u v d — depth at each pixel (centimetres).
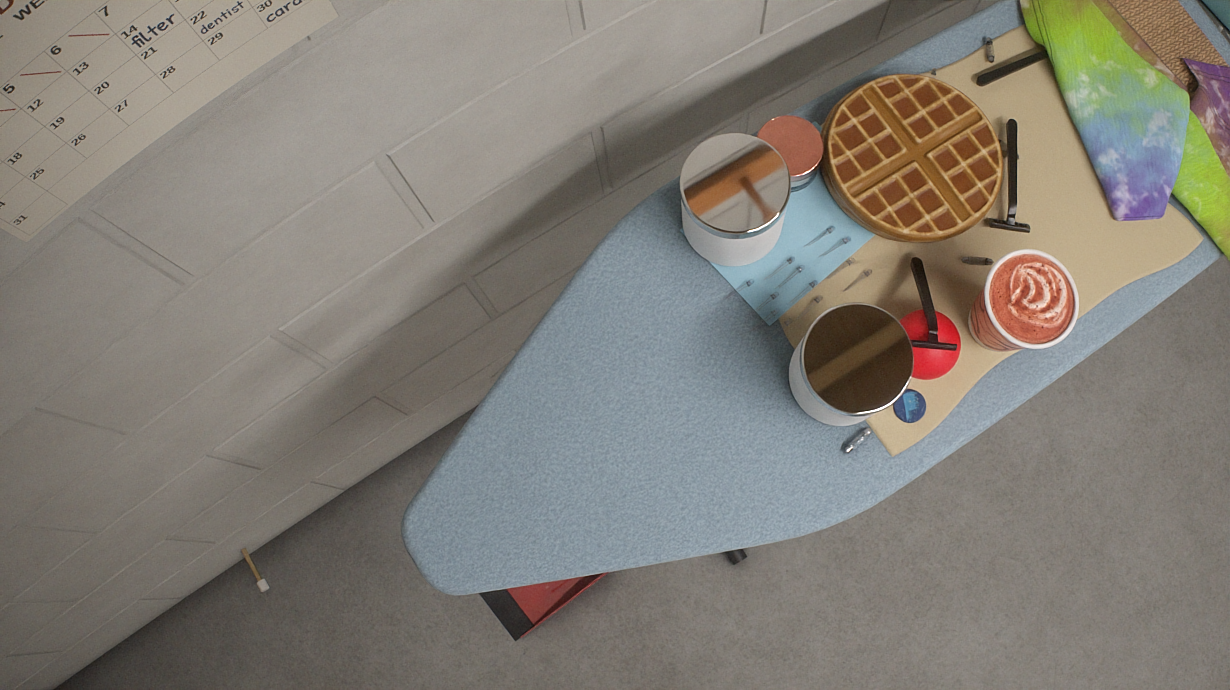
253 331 99.6
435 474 94.4
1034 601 179.8
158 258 75.9
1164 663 178.0
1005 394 96.3
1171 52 102.7
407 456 182.3
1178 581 180.6
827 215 98.7
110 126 57.3
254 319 97.3
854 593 179.7
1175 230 99.4
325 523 180.1
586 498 94.2
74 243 65.3
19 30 44.0
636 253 97.9
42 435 86.4
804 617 178.9
